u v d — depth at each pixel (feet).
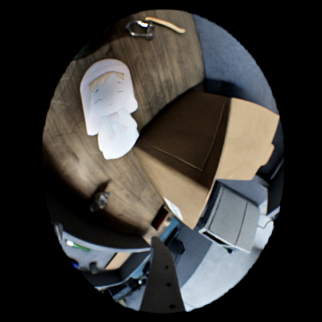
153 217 0.754
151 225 0.754
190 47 0.433
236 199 1.479
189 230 4.717
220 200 1.650
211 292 1.523
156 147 0.298
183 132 0.303
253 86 0.412
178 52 0.380
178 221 3.972
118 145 0.301
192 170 0.213
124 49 0.185
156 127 0.380
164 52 0.316
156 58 0.305
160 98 0.426
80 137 0.197
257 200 1.098
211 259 3.092
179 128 0.325
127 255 0.545
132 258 0.581
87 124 0.188
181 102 0.489
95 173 0.278
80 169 0.220
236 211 1.336
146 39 0.206
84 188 0.244
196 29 0.366
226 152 0.744
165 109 0.481
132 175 0.439
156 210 0.755
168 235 3.620
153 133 0.357
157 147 0.297
